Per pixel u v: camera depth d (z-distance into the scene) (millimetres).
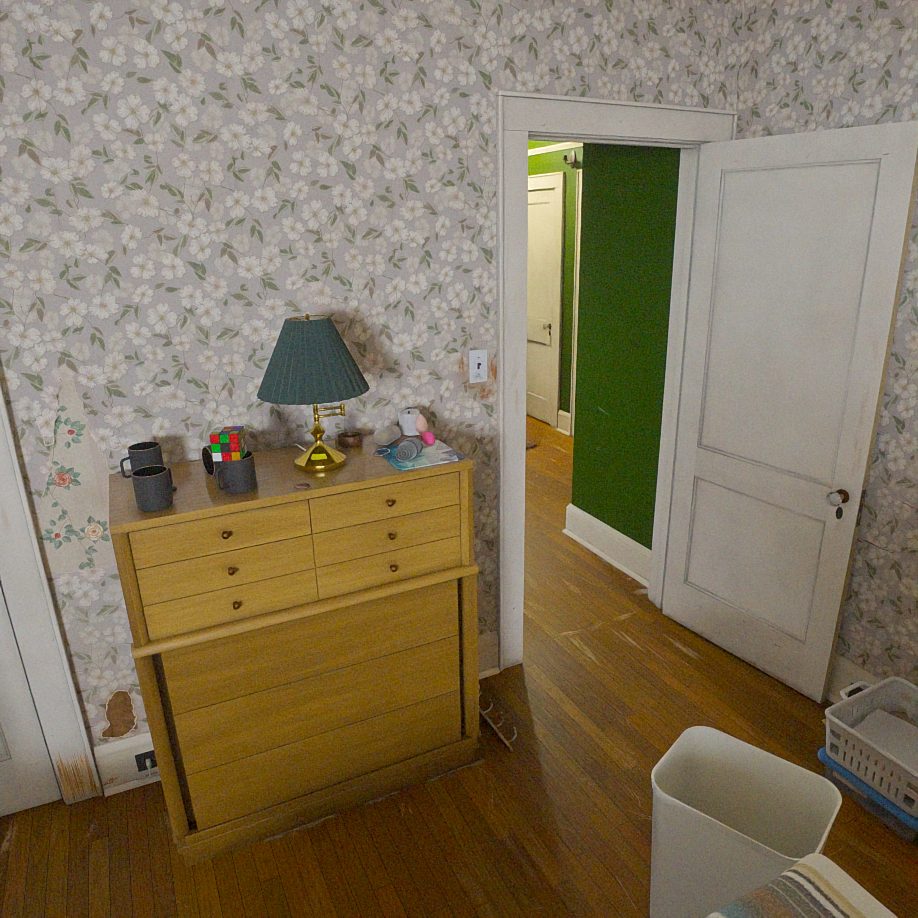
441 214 2199
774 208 2361
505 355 2431
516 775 2292
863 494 2292
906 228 2005
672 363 2947
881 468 2305
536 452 5550
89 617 2068
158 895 1874
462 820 2118
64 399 1871
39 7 1596
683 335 2846
